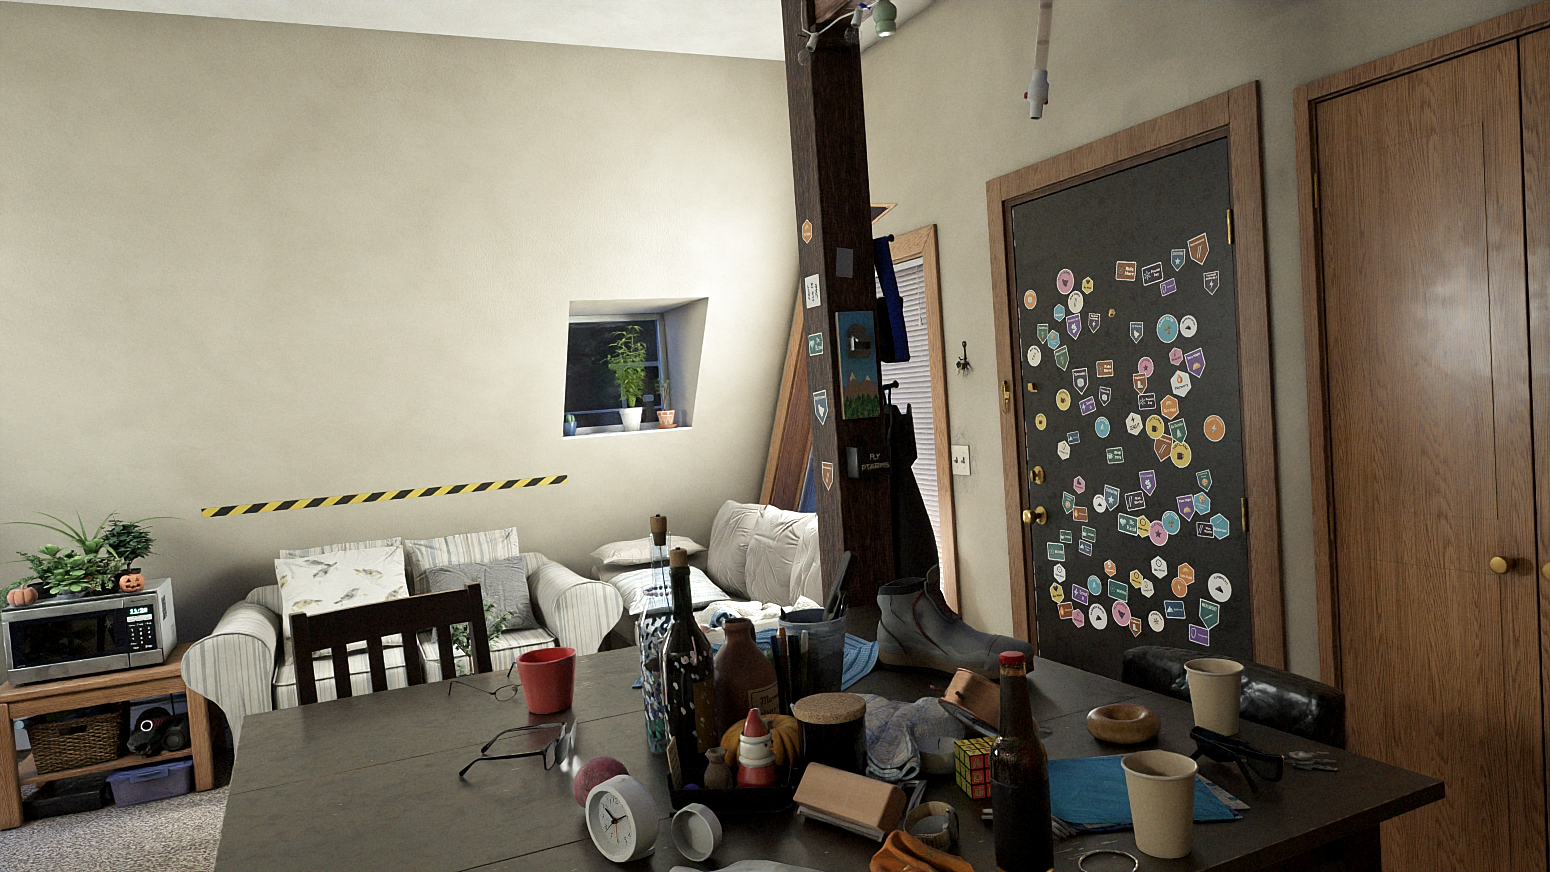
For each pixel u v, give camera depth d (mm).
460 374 4618
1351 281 2356
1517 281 2031
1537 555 2046
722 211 4675
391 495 4827
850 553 1729
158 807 3926
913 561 2496
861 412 2435
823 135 2399
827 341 2424
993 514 3722
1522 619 2076
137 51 3475
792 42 2460
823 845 1166
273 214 3933
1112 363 3095
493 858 1194
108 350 3974
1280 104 2487
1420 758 2300
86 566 3989
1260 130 2540
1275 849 1093
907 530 2504
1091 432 3208
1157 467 2963
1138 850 1099
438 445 4777
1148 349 2956
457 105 3973
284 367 4284
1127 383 3045
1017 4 3357
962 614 3966
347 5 3444
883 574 2482
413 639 2271
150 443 4242
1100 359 3142
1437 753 2263
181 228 3834
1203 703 1424
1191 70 2726
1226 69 2623
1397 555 2311
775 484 5544
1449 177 2133
